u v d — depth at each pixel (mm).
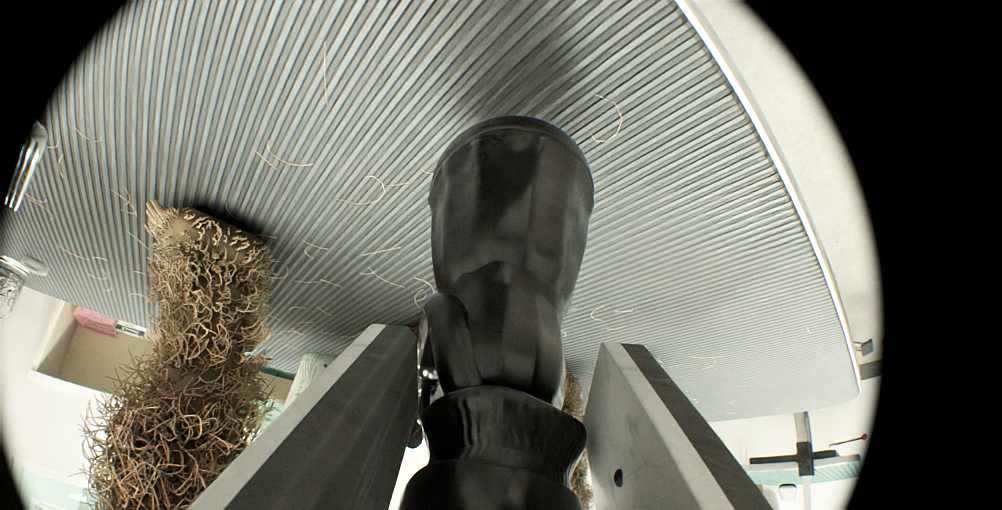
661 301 268
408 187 200
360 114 162
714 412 516
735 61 791
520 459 60
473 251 90
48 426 1434
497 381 71
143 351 1736
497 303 80
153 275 311
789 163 1010
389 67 140
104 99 159
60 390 1349
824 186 1042
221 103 161
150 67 144
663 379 54
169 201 233
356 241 251
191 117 170
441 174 117
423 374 88
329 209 224
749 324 279
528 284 85
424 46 131
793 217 173
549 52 127
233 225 243
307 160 190
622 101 139
